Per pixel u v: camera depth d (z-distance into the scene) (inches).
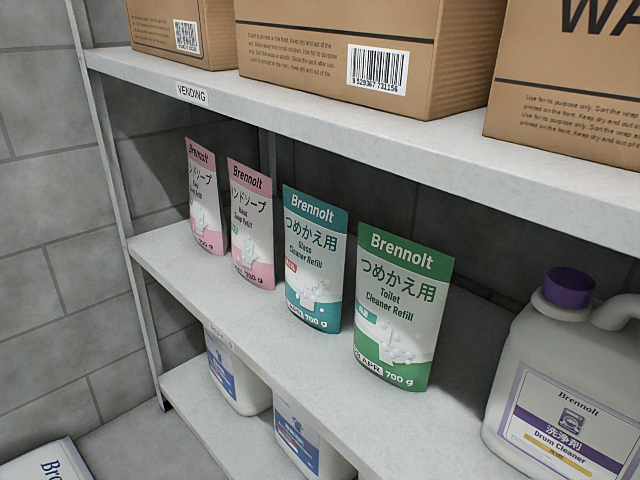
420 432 24.14
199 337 56.07
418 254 23.10
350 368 28.16
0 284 38.18
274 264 34.23
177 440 49.39
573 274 19.73
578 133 12.80
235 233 35.19
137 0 30.33
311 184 46.50
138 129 41.26
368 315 26.06
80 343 45.29
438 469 22.28
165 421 51.53
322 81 19.70
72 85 36.32
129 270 43.37
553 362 18.76
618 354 17.50
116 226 43.29
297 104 18.72
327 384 26.99
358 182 41.29
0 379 41.17
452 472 22.16
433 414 25.19
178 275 36.97
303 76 20.52
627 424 17.46
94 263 43.17
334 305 29.61
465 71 16.80
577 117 12.68
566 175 11.85
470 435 24.03
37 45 33.76
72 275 42.14
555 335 18.80
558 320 19.16
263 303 33.85
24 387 43.01
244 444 43.76
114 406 51.10
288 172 48.77
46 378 44.20
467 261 35.20
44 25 33.60
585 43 11.96
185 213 48.01
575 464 19.71
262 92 20.79
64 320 43.24
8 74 33.22
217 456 42.59
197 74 24.86
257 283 35.23
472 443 23.60
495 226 32.40
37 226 38.47
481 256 34.10
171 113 42.83
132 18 31.95
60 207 39.16
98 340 46.56
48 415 45.85
